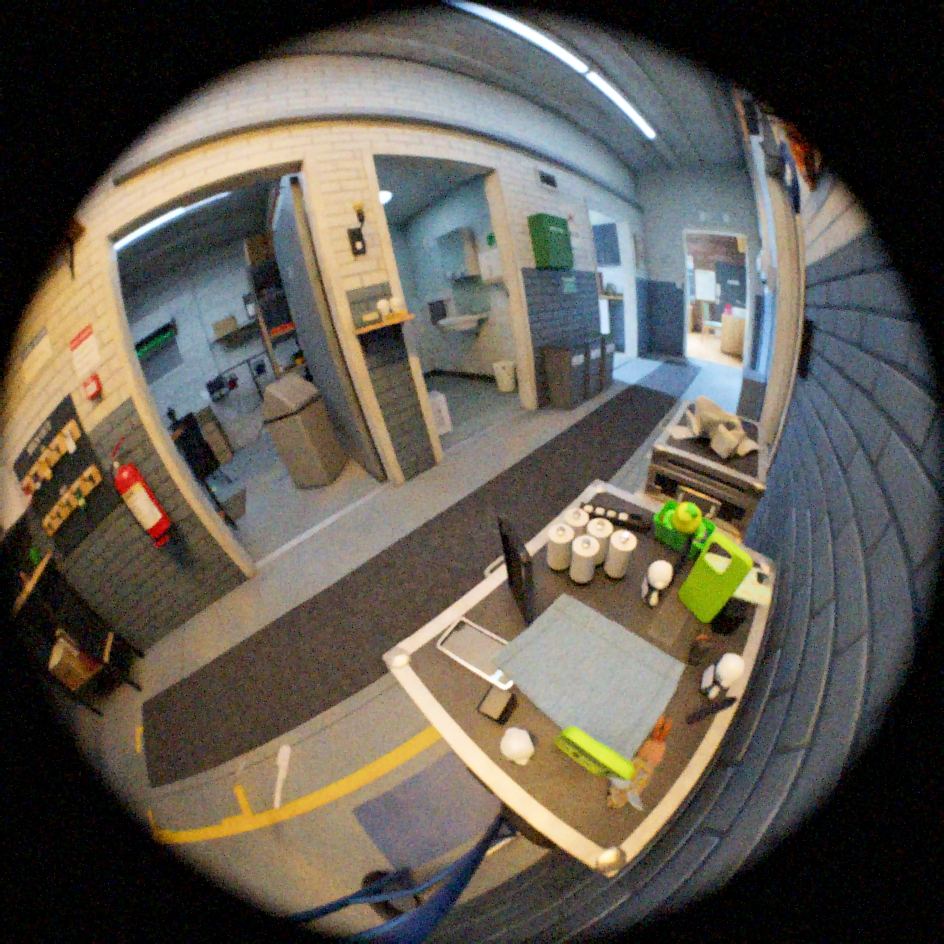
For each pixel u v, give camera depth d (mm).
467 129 908
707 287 4685
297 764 530
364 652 915
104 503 596
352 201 916
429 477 1830
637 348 3464
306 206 867
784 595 319
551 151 1278
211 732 541
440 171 1554
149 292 1652
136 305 1576
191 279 2055
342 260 1058
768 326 1429
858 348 137
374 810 425
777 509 579
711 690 224
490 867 263
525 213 1541
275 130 410
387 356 1442
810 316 375
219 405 3168
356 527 1544
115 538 668
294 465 1907
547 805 177
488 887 200
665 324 3382
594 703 271
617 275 3492
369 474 2011
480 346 3128
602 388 2569
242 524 1791
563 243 1699
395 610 1063
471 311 2903
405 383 1579
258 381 3474
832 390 272
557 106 944
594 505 554
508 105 904
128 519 724
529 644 357
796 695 124
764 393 1386
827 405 301
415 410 1690
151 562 851
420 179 1649
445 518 1474
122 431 626
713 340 4676
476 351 3226
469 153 1066
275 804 369
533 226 1586
